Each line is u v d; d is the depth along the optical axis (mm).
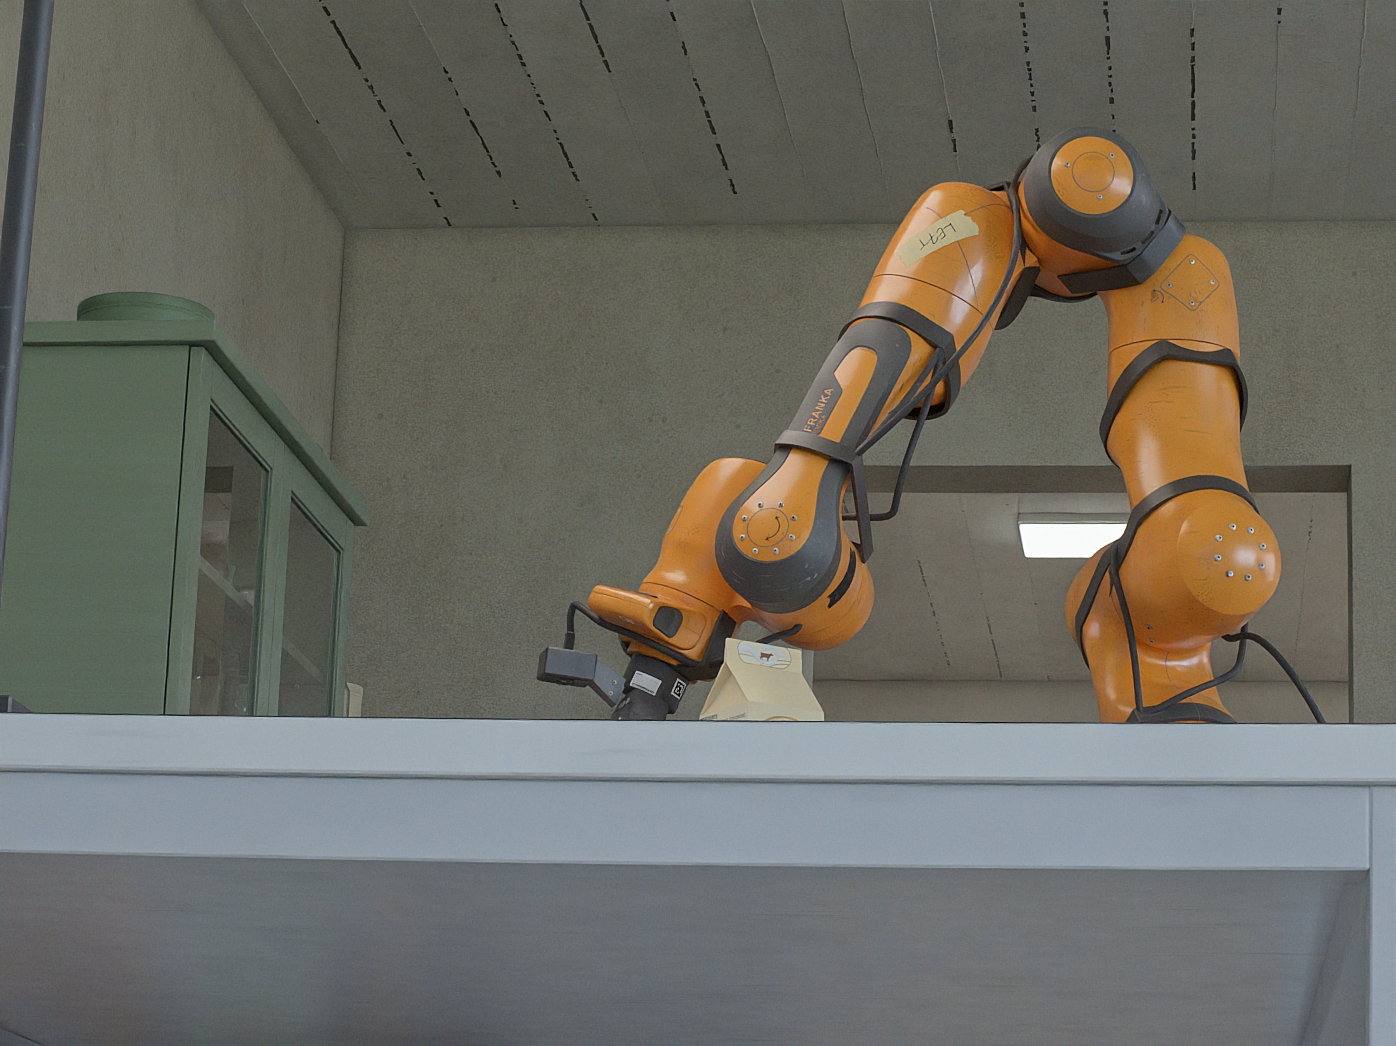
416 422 7377
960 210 3075
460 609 7265
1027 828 1949
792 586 2922
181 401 4961
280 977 2822
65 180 5628
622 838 1974
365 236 7494
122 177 5932
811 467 2952
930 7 6283
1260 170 6994
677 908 2412
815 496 2938
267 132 6870
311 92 6768
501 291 7427
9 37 5348
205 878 2365
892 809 1960
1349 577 7179
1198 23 6311
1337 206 7168
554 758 1979
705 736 1973
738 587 2940
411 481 7346
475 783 1991
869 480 7343
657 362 7347
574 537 7275
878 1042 3091
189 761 2004
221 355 5025
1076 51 6457
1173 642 3002
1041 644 10894
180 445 4945
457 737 1989
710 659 3012
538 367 7375
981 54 6487
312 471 5587
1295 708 11267
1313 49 6403
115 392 4977
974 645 10944
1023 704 11375
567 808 1982
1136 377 3038
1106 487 7335
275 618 5372
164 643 4875
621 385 7344
